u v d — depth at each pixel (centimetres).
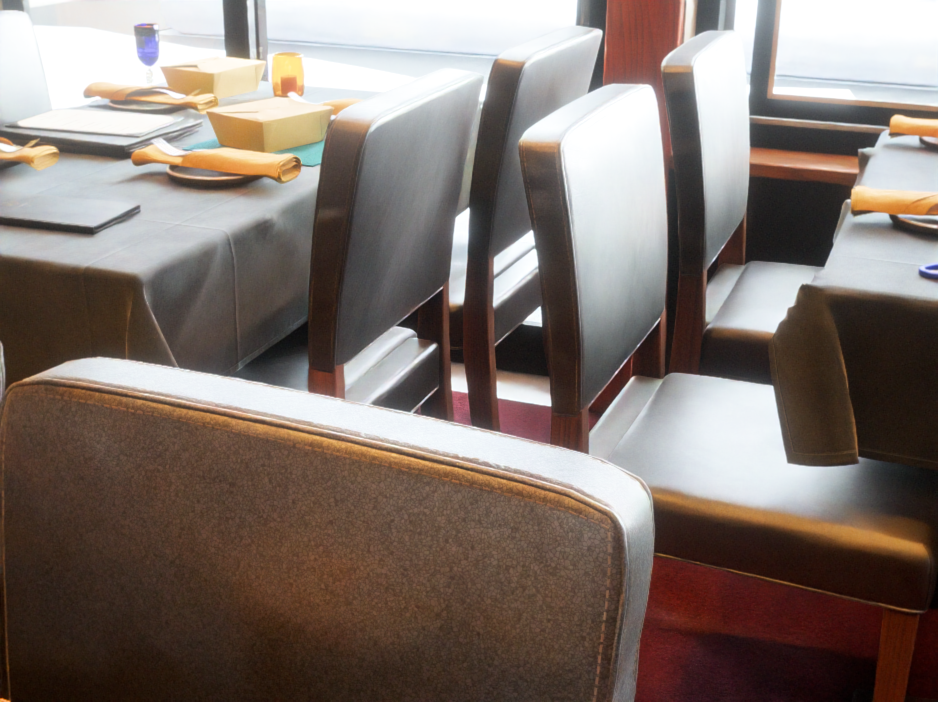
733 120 239.9
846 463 162.5
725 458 179.7
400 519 77.2
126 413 84.8
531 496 74.1
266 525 80.8
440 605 76.8
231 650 83.6
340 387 187.1
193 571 83.6
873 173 220.4
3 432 89.3
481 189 229.0
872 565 161.2
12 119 263.3
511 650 75.5
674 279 302.4
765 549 166.4
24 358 176.9
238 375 205.0
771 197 287.8
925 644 222.6
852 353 166.1
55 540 88.3
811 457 166.4
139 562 85.4
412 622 77.7
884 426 167.8
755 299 241.9
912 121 240.0
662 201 199.6
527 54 222.0
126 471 84.9
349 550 78.7
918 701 201.5
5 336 176.5
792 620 229.0
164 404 84.0
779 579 167.4
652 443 183.9
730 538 168.0
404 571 77.5
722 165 231.7
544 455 77.6
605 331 174.8
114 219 186.0
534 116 232.5
